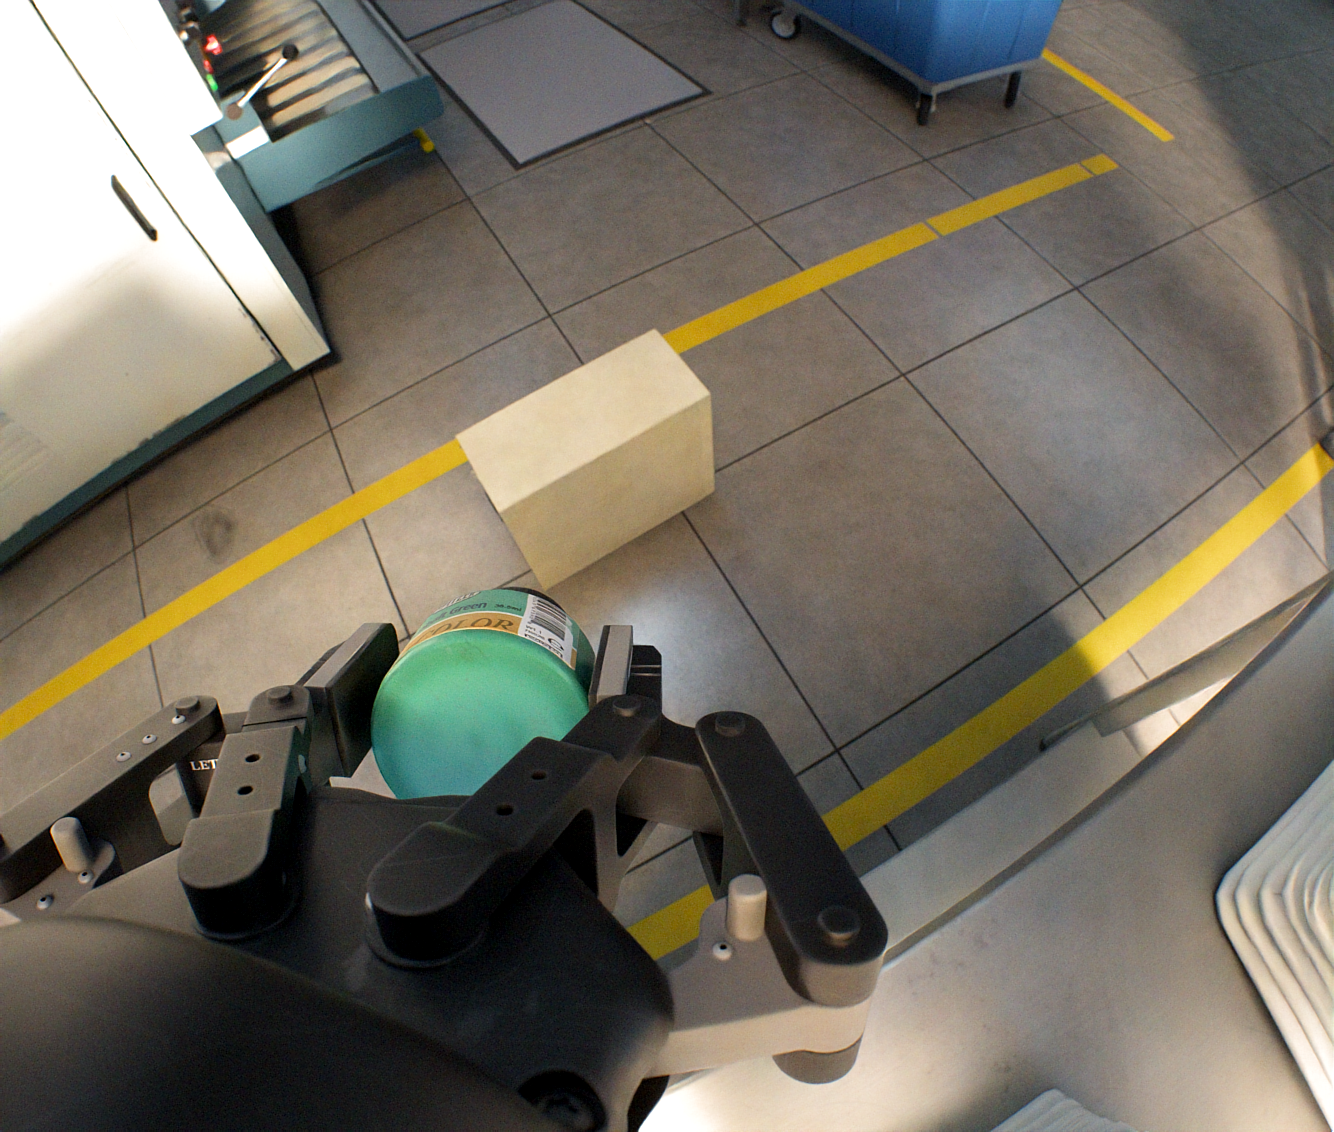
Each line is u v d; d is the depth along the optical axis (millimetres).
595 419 1177
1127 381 1489
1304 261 1612
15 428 1255
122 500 1651
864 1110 299
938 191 1791
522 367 1658
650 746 126
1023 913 329
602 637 162
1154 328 1546
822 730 1259
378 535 1514
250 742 107
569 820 99
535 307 1734
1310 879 244
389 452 1600
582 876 112
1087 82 2005
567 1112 59
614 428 1166
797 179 1849
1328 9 2371
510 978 74
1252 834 324
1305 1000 256
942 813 1176
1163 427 1432
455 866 79
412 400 1655
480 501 1520
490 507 1512
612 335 1670
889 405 1517
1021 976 316
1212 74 2039
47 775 1361
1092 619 1281
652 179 1901
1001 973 318
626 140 1994
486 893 80
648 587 1403
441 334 1732
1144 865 329
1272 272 1600
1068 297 1603
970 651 1286
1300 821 295
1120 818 341
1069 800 957
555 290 1751
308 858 91
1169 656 1231
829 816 1197
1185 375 1483
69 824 90
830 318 1630
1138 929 316
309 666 1407
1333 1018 235
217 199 1176
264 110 1661
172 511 1612
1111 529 1349
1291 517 1310
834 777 1224
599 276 1756
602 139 2008
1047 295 1610
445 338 1725
